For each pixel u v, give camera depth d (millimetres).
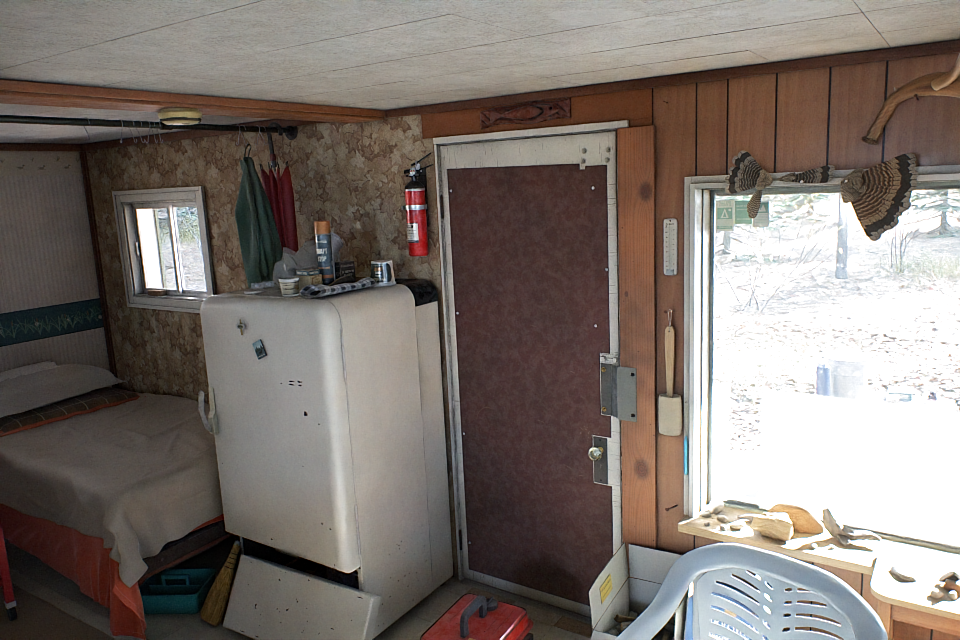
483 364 3132
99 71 1897
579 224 2770
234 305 2881
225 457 3077
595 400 2863
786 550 2452
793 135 2312
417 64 2026
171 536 3126
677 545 2780
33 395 3947
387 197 3271
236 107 2563
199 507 3248
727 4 1478
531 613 3126
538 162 2825
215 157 3873
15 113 2875
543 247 2873
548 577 3137
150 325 4481
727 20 1634
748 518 2640
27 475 3330
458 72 2207
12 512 3533
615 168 2657
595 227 2736
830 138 2256
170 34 1506
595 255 2756
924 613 2088
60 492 3189
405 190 3090
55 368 4199
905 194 2106
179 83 2161
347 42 1676
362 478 2831
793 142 2316
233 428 3000
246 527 3082
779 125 2330
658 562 2788
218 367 2992
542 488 3074
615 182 2666
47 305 4434
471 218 3037
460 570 3402
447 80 2367
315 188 3508
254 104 2606
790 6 1523
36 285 4375
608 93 2617
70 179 4502
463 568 3404
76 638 3095
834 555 2388
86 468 3252
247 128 3302
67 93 2074
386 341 2900
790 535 2478
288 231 3504
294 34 1566
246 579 3104
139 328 4554
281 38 1599
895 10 1612
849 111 2216
